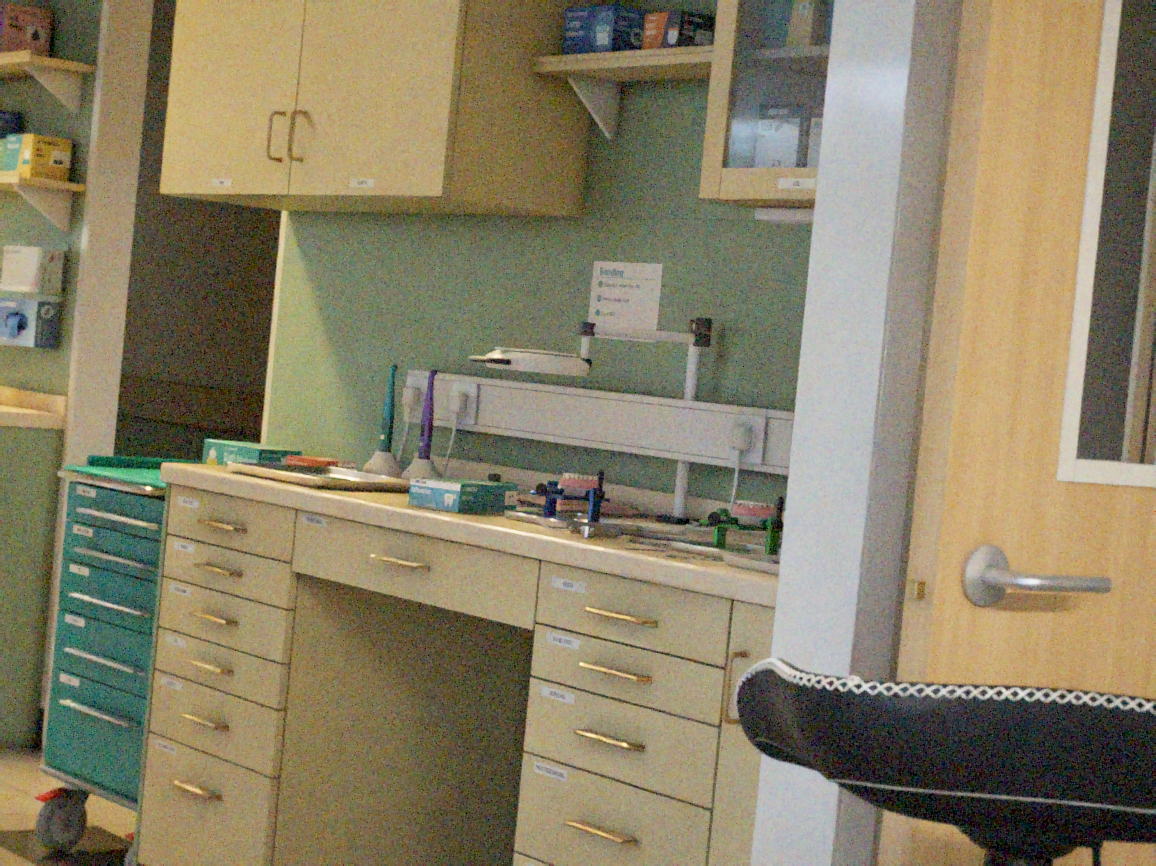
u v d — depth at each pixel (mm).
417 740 4595
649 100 4589
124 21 6432
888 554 2742
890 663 2759
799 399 2808
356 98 4784
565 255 4768
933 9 2716
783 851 2786
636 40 4551
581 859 3681
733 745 3425
